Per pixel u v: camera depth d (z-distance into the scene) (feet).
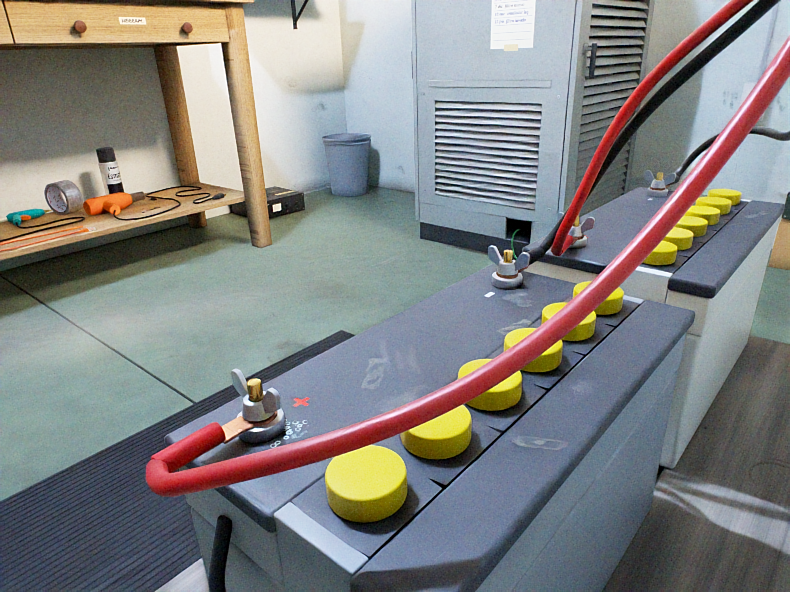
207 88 8.166
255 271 6.441
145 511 3.028
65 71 6.748
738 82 6.249
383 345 1.268
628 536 1.477
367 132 10.125
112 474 3.310
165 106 7.574
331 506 0.803
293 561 0.817
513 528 0.774
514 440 0.944
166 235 7.903
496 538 0.755
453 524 0.780
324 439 0.683
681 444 1.782
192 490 0.718
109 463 3.403
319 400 1.073
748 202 2.312
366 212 8.703
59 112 6.806
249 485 0.865
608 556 1.344
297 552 0.798
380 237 7.485
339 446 0.679
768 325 4.802
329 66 9.765
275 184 9.504
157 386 4.220
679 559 1.486
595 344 1.240
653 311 1.384
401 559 0.729
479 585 0.722
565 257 1.776
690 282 1.552
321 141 10.040
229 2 6.065
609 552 1.342
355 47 9.656
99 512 3.036
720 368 2.045
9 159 6.535
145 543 2.830
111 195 6.524
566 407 1.026
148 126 7.656
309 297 5.691
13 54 6.321
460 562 0.722
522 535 0.832
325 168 10.268
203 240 7.623
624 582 1.428
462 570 0.710
